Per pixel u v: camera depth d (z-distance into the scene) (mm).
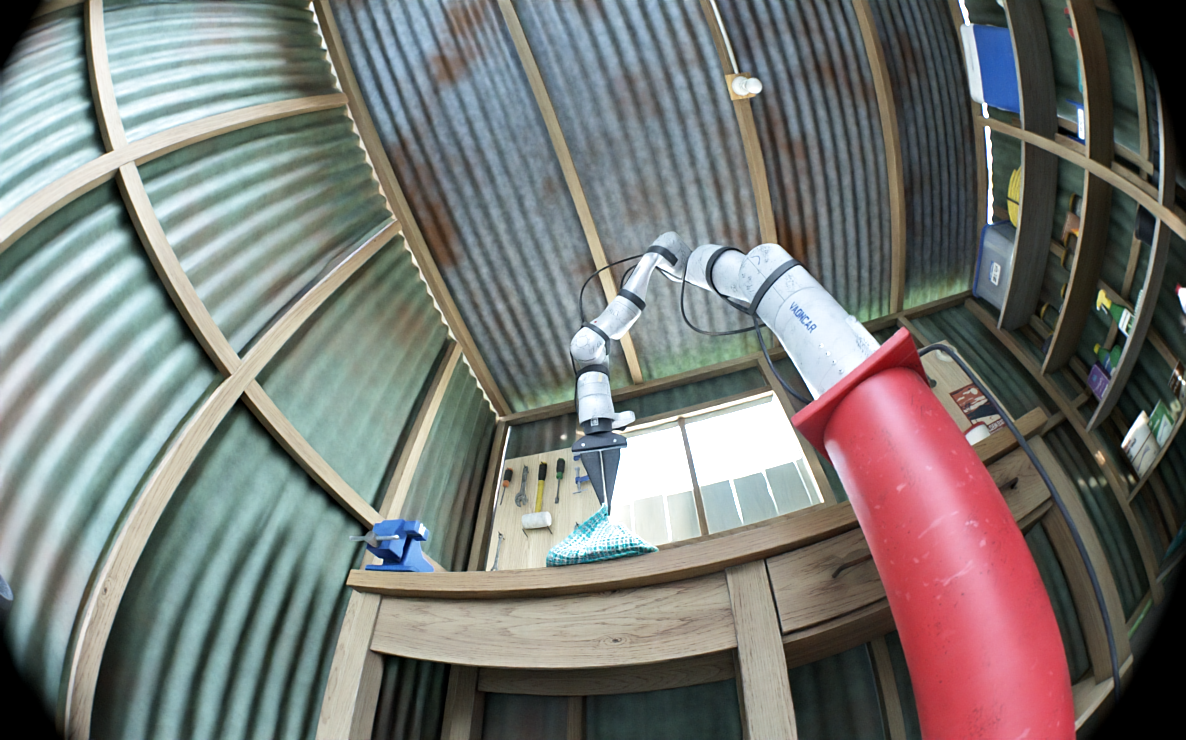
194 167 591
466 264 1731
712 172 1457
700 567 593
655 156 1450
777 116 1299
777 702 383
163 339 513
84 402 305
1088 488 511
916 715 481
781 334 458
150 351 476
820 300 416
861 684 650
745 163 1421
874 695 608
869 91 1164
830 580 497
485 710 945
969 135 1123
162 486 420
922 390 258
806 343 397
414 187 1541
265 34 758
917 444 225
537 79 1232
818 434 335
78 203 272
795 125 1308
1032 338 1095
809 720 644
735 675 757
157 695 211
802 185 1450
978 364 1235
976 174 1230
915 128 1195
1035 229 817
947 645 124
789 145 1359
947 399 1147
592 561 667
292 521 759
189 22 433
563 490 1548
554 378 2044
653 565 620
